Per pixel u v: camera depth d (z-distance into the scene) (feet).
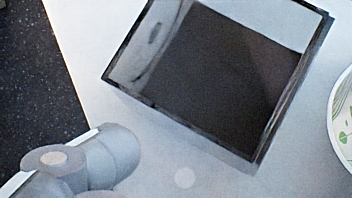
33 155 0.494
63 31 1.181
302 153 1.071
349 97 0.977
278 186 1.055
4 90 3.734
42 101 3.693
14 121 3.664
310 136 1.079
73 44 1.170
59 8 1.197
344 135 1.009
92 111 1.124
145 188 1.070
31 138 3.622
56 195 0.452
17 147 3.610
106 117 1.118
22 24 3.871
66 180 0.468
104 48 1.163
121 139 0.535
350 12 1.151
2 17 3.898
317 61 1.124
